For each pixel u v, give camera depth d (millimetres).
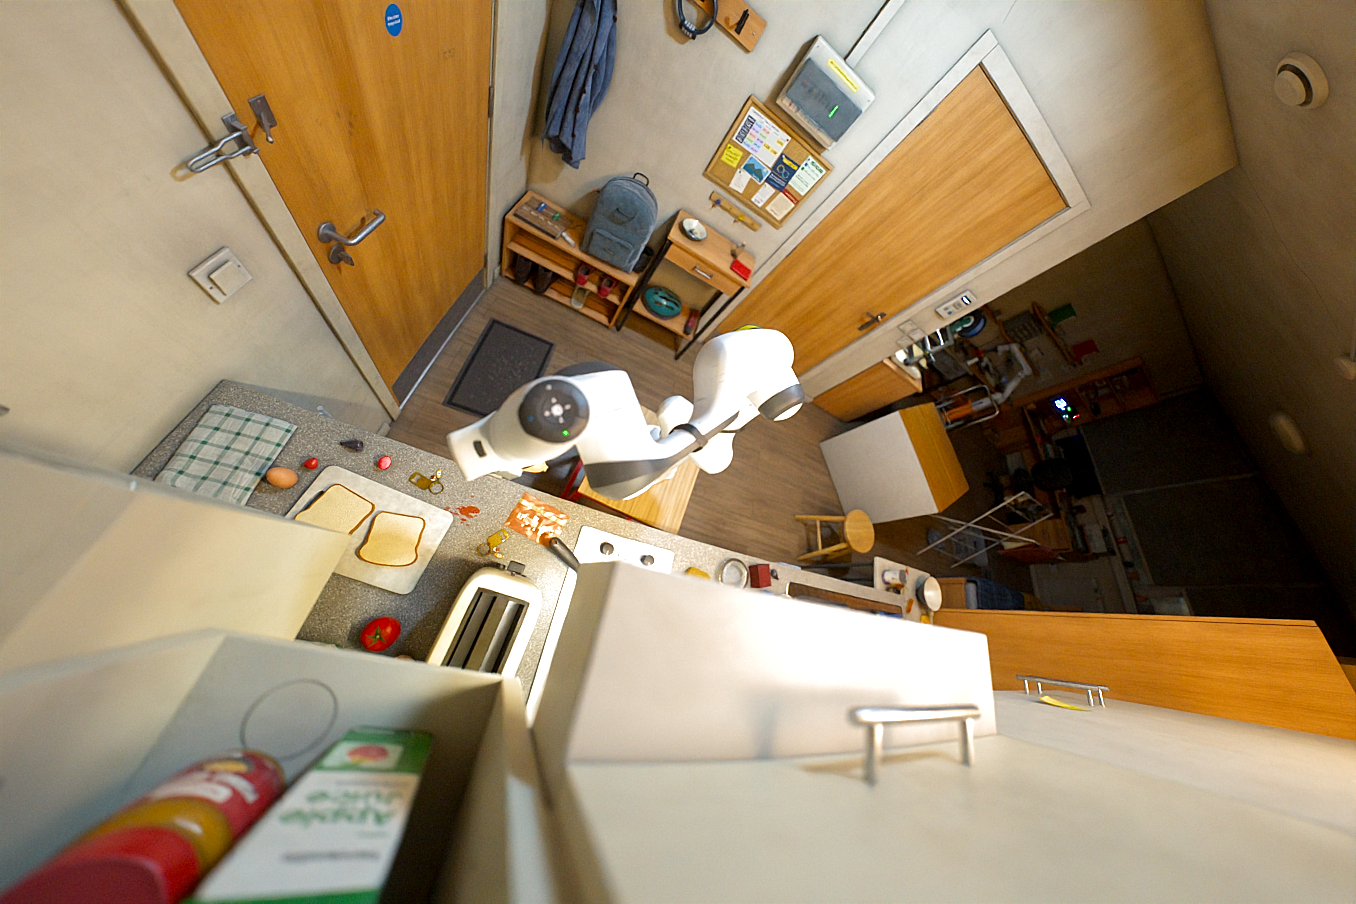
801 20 1062
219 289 551
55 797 145
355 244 756
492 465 418
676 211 1776
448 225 1229
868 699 273
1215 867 132
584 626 214
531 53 1156
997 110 1162
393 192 877
